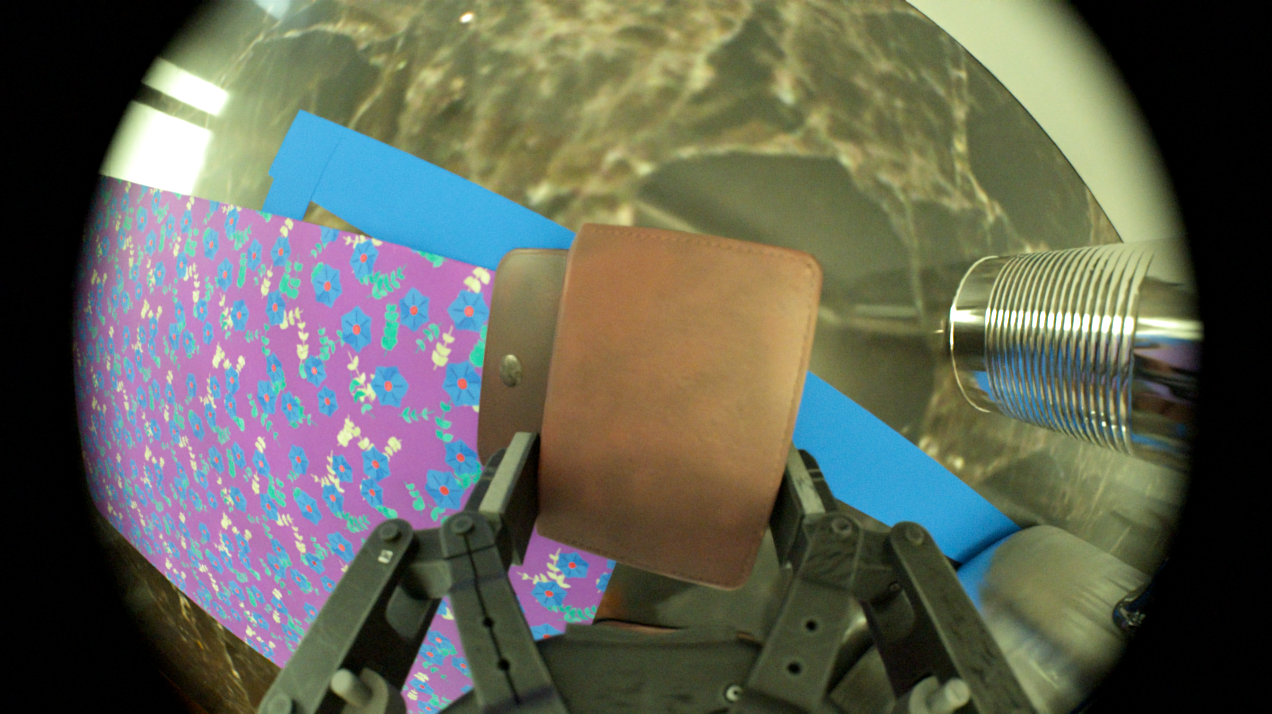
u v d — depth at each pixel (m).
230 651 0.175
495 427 0.136
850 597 0.057
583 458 0.111
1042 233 0.133
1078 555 0.107
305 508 0.149
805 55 0.125
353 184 0.132
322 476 0.146
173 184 0.127
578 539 0.113
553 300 0.122
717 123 0.131
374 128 0.129
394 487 0.146
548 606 0.153
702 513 0.102
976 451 0.148
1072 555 0.109
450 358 0.139
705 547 0.103
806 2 0.121
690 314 0.100
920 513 0.151
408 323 0.138
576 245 0.106
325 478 0.146
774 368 0.095
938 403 0.144
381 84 0.126
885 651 0.064
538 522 0.117
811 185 0.134
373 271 0.135
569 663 0.054
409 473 0.145
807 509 0.086
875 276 0.138
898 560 0.068
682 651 0.057
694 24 0.124
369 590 0.062
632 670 0.053
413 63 0.125
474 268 0.135
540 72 0.127
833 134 0.130
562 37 0.125
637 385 0.105
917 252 0.136
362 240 0.133
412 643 0.068
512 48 0.125
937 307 0.139
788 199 0.134
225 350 0.139
